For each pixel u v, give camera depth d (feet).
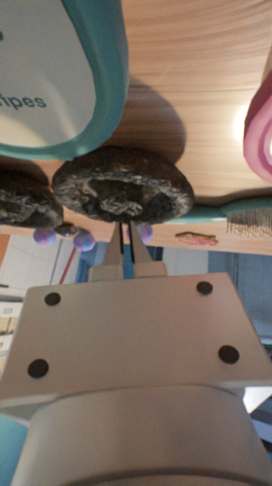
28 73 0.245
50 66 0.235
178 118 0.513
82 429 0.205
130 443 0.192
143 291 0.329
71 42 0.214
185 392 0.220
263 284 9.355
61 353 0.274
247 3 0.349
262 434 14.500
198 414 0.211
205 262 7.100
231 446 0.207
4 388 0.252
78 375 0.256
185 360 0.260
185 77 0.424
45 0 0.198
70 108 0.280
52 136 0.332
